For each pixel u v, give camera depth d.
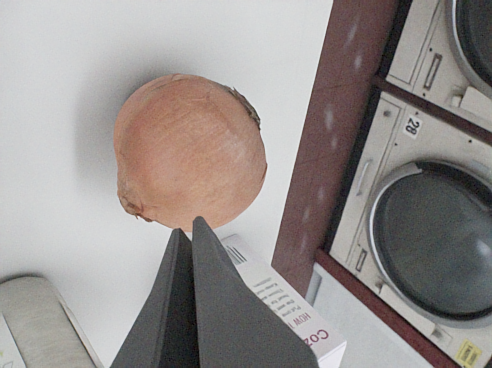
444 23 1.578
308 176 1.955
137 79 0.239
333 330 0.296
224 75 0.271
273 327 0.094
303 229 2.154
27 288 0.248
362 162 1.980
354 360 2.483
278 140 0.331
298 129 0.338
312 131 1.811
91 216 0.266
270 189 0.355
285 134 0.332
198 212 0.210
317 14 0.291
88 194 0.257
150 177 0.202
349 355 2.503
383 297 2.028
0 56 0.195
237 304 0.105
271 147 0.330
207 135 0.200
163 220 0.219
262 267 0.332
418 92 1.711
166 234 0.311
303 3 0.280
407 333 2.012
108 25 0.216
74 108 0.226
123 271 0.305
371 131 1.906
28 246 0.251
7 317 0.233
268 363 0.087
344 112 1.873
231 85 0.278
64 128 0.229
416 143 1.767
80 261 0.279
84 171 0.248
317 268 2.385
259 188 0.227
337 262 2.250
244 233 0.365
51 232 0.256
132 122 0.204
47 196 0.243
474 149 1.604
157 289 0.127
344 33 1.632
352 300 2.247
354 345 2.454
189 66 0.254
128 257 0.301
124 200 0.223
